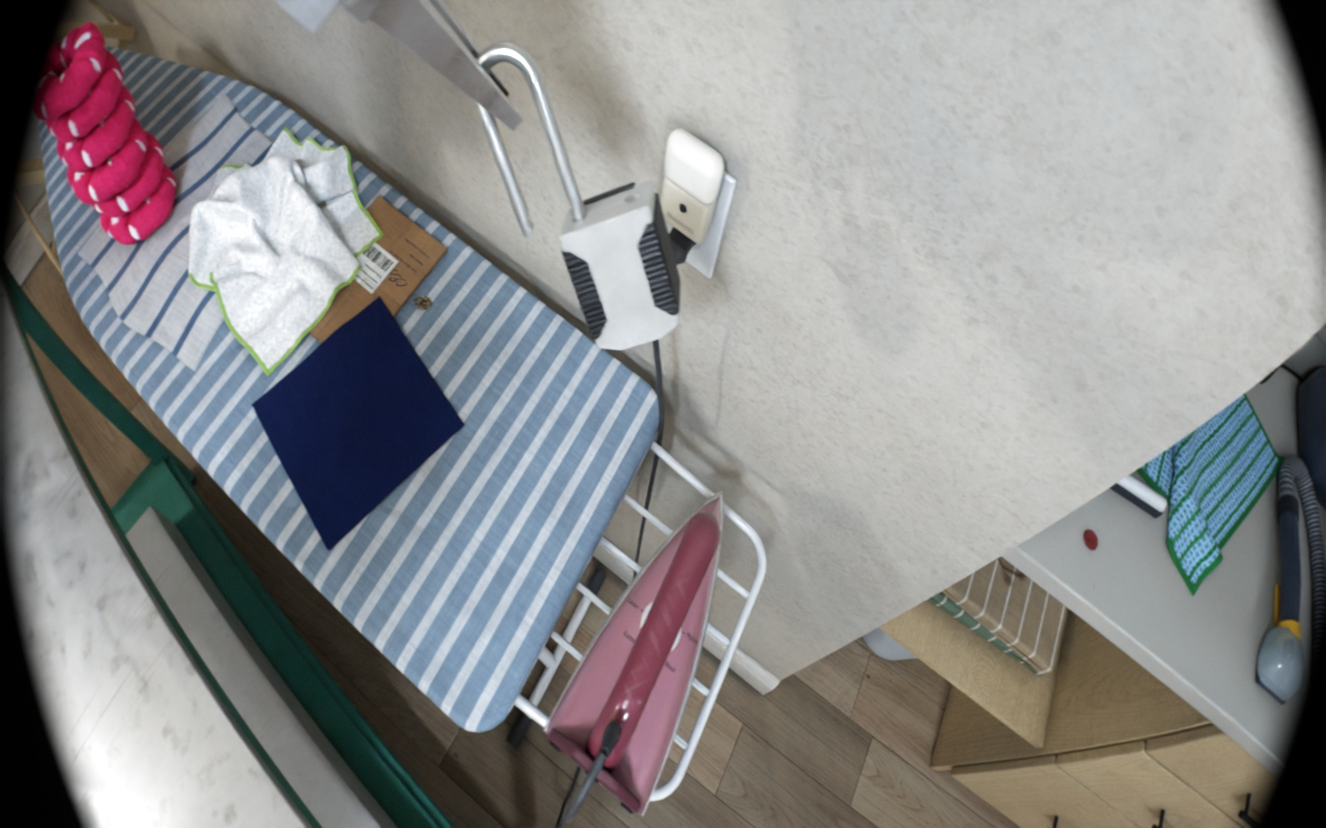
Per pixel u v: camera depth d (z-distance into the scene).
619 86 0.534
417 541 0.646
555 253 0.768
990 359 0.492
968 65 0.361
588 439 0.719
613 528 1.356
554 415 0.724
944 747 1.439
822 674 1.517
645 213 0.319
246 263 0.725
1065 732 1.041
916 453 0.619
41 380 0.722
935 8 0.351
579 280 0.339
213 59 1.001
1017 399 0.500
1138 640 0.693
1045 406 0.487
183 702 0.598
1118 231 0.366
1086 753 0.968
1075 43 0.317
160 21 1.039
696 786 1.379
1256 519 0.793
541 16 0.531
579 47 0.530
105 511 0.676
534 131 0.639
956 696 1.498
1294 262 0.302
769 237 0.547
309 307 0.723
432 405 0.704
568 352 0.759
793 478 0.786
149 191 0.699
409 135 0.786
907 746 1.476
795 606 1.050
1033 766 1.091
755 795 1.389
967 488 0.607
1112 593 0.713
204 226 0.725
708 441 0.852
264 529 0.626
